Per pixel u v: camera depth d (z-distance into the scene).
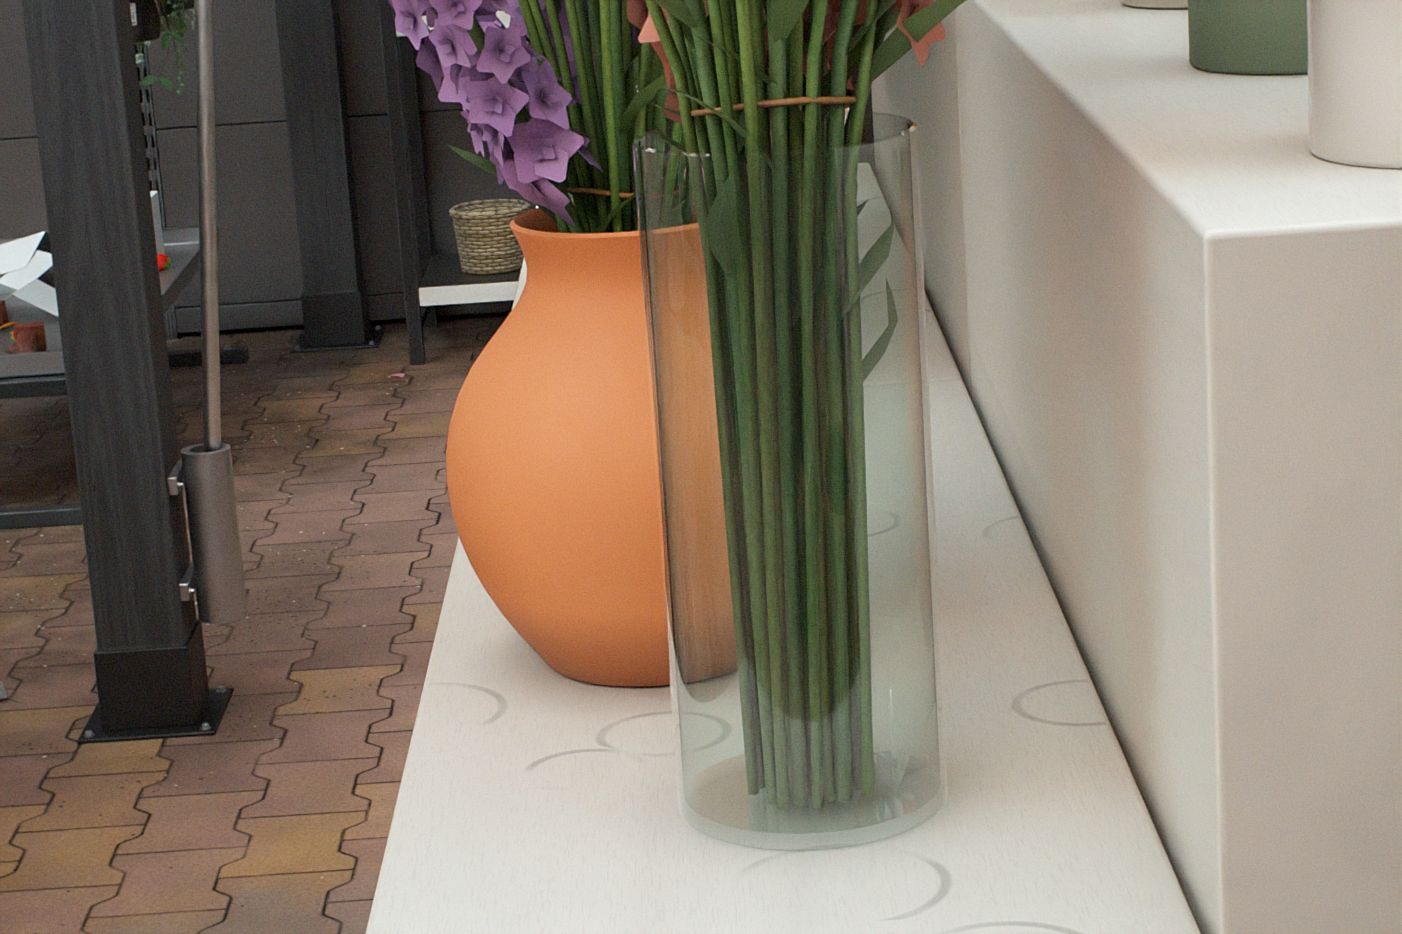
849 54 1.322
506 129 1.457
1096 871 1.279
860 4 1.321
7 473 5.773
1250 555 1.164
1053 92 1.569
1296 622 1.171
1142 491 1.339
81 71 4.036
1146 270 1.284
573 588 1.501
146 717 4.250
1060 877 1.275
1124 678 1.440
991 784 1.385
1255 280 1.138
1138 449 1.343
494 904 1.286
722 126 1.279
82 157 4.063
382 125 6.787
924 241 2.525
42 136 4.056
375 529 5.216
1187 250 1.173
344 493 5.466
